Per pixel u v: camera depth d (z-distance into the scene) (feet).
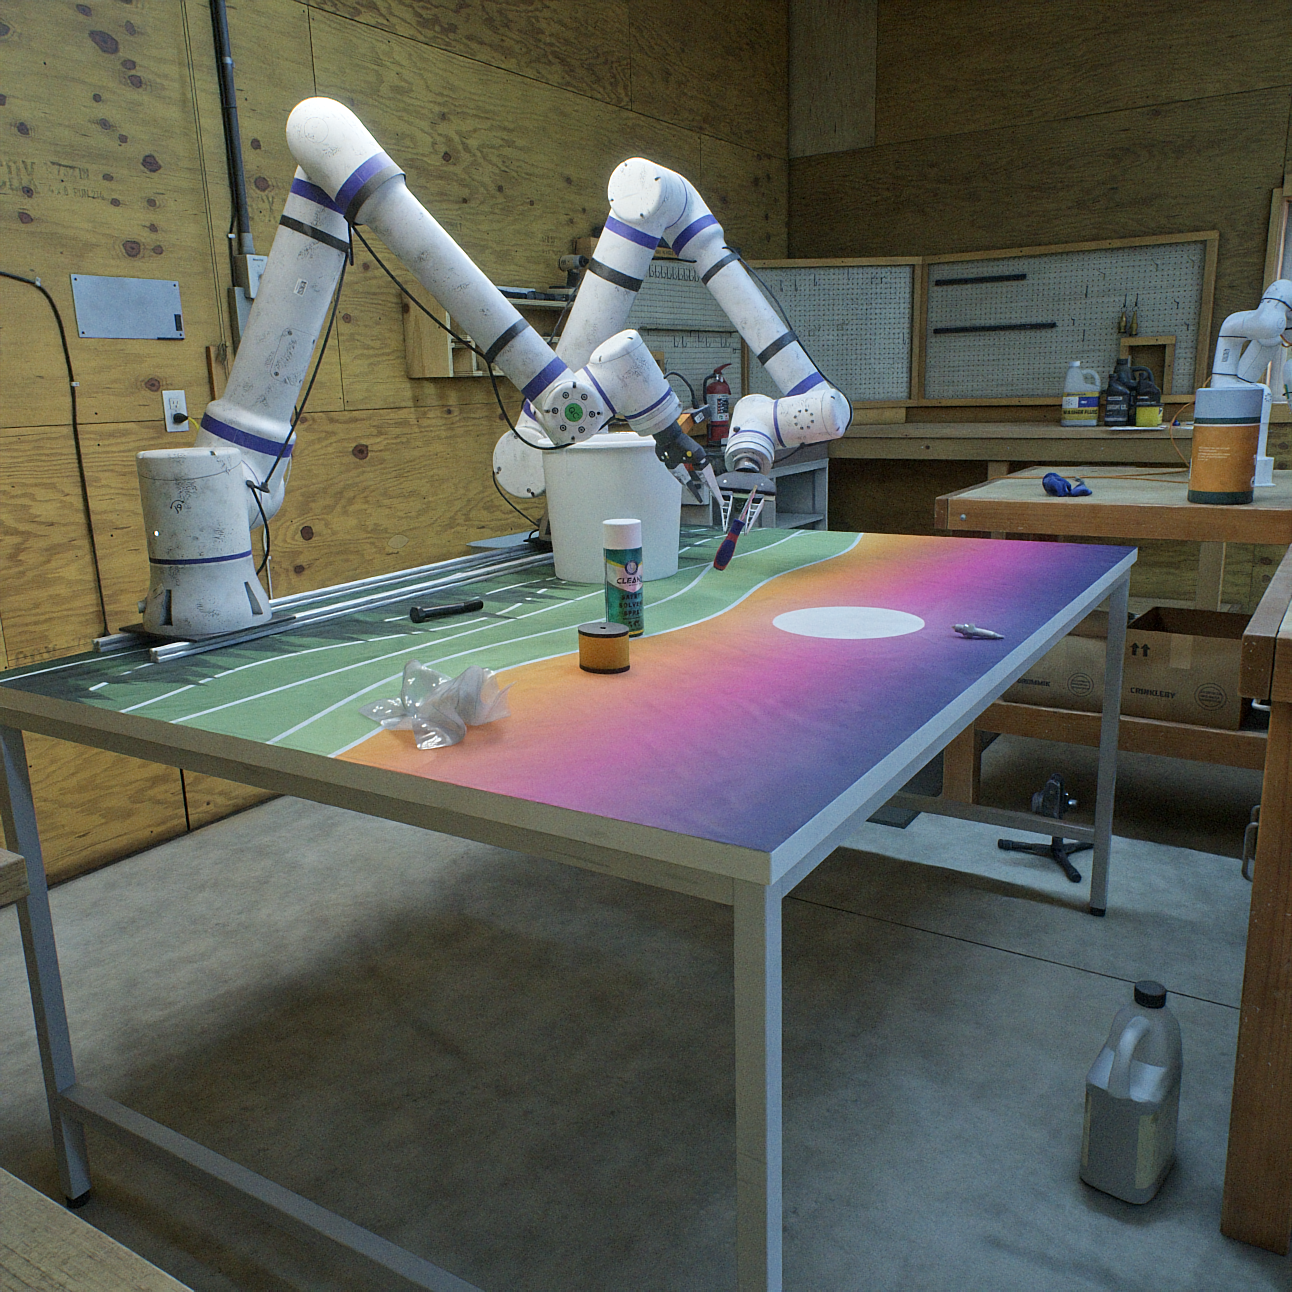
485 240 13.882
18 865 3.302
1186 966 8.170
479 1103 6.842
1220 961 8.228
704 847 3.338
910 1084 6.907
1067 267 18.066
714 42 17.897
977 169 18.718
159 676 5.392
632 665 5.341
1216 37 16.595
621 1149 6.401
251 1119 6.766
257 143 11.013
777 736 4.240
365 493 12.637
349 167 5.710
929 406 19.946
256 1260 5.687
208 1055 7.424
